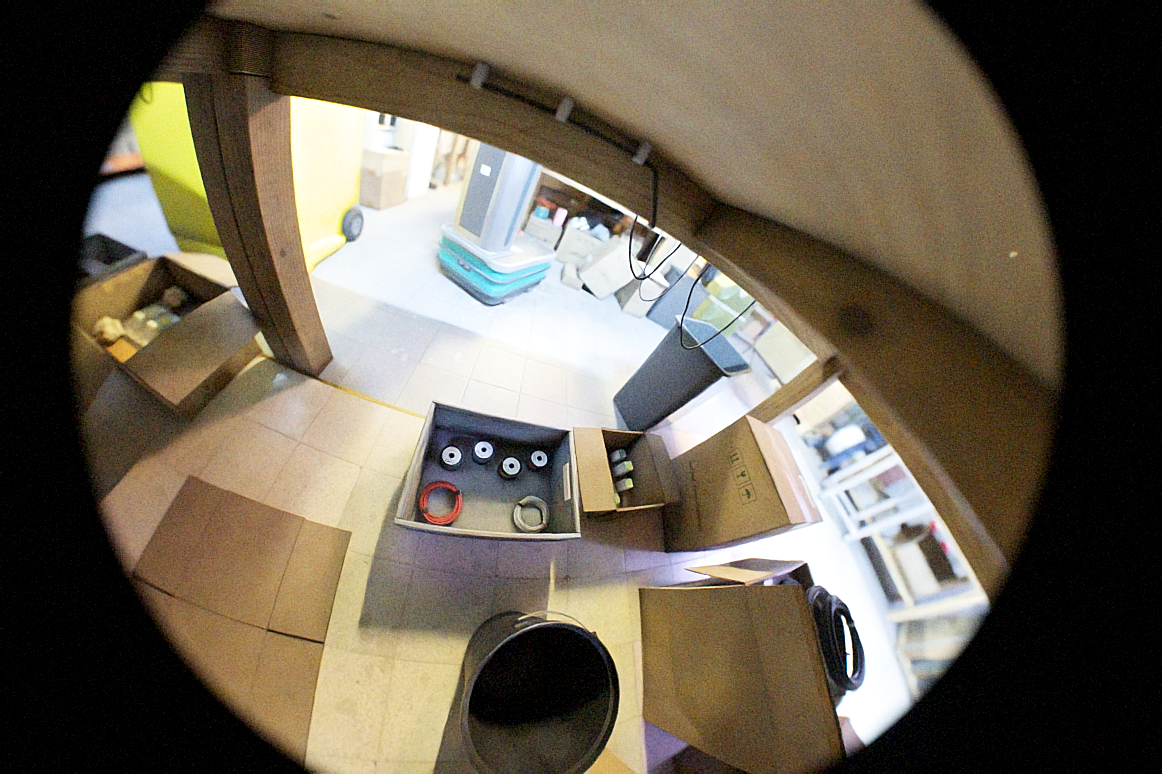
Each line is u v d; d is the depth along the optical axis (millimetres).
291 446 387
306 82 153
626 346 1501
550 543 541
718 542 493
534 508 586
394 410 608
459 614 337
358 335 704
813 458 1738
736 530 469
